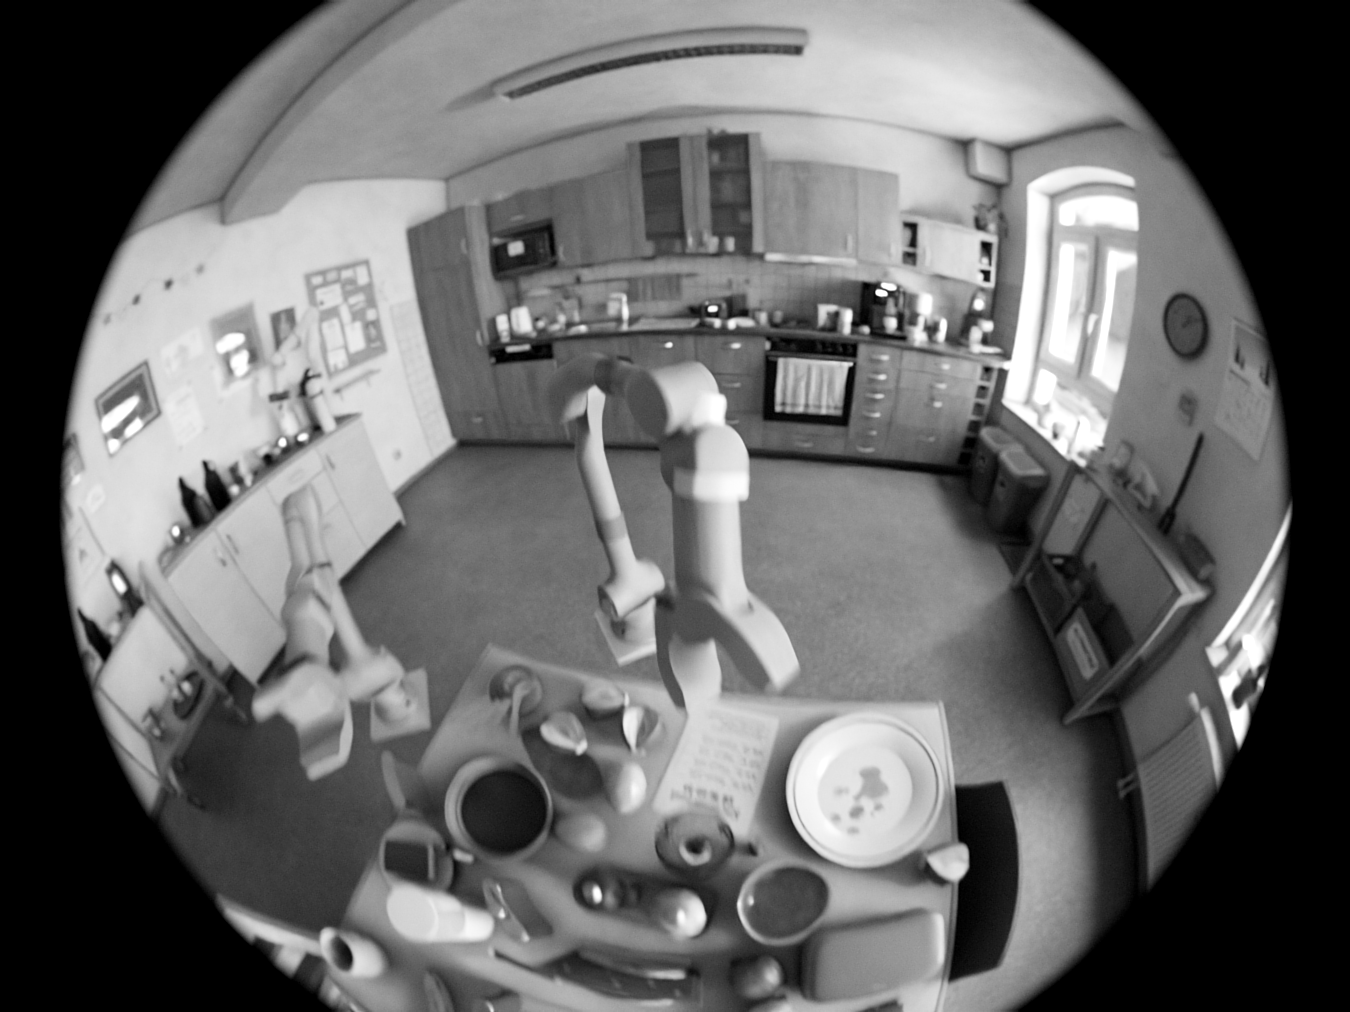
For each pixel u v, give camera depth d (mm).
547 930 277
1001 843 285
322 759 236
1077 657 976
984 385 2138
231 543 1066
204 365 948
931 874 280
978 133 1232
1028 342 1894
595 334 2509
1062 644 1104
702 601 332
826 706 588
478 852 369
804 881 330
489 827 416
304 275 1480
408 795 374
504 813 439
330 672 320
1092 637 913
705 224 2156
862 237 1966
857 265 2334
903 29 518
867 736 518
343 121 645
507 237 2611
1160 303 574
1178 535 636
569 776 508
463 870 348
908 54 697
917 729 516
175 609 812
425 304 2586
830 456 2774
